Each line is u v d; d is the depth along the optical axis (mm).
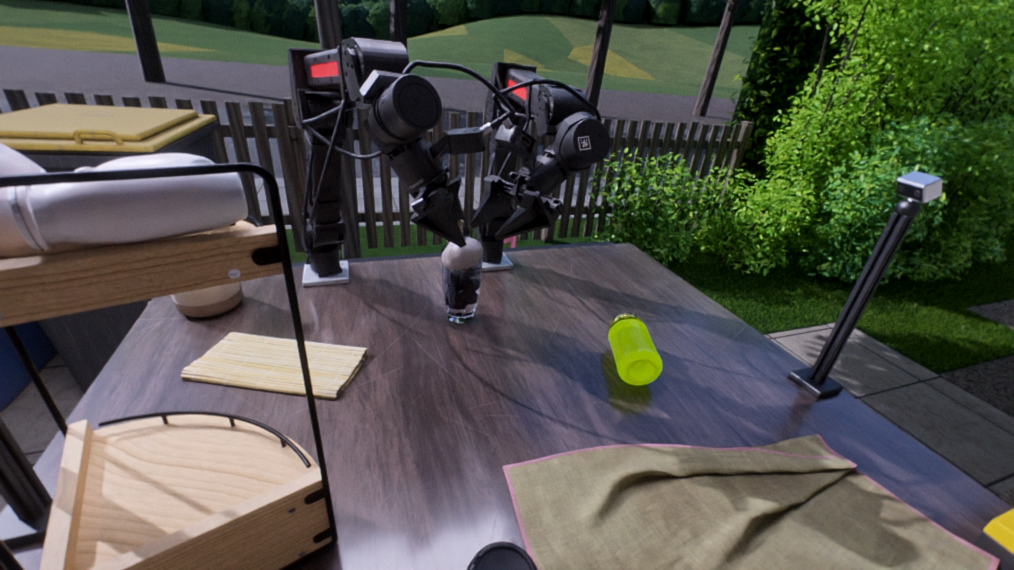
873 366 2362
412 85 478
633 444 612
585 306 949
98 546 355
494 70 830
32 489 435
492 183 671
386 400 648
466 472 549
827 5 2881
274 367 681
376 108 497
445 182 579
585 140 596
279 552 415
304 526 420
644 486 552
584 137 595
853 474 597
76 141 1241
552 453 587
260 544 397
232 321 791
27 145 1213
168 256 260
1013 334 2794
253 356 699
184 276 270
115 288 251
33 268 227
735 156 3723
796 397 735
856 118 3117
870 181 2861
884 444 655
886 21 2874
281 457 444
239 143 2470
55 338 1525
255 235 284
